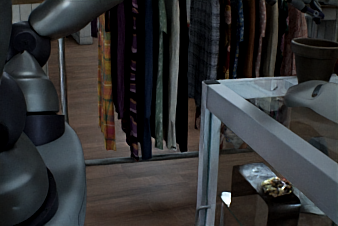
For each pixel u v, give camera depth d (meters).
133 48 1.943
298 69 0.918
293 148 0.615
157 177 2.463
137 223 2.014
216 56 2.011
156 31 2.024
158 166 2.598
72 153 0.790
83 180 0.716
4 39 0.417
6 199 0.504
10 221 0.528
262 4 2.007
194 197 2.254
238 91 0.977
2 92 0.464
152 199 2.229
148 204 2.181
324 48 0.856
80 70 4.876
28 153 0.541
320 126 3.277
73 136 0.869
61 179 0.693
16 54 0.837
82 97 3.897
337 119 0.716
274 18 2.033
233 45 2.092
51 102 0.858
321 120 3.408
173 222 2.028
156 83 2.036
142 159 2.113
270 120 0.726
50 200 0.584
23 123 0.498
